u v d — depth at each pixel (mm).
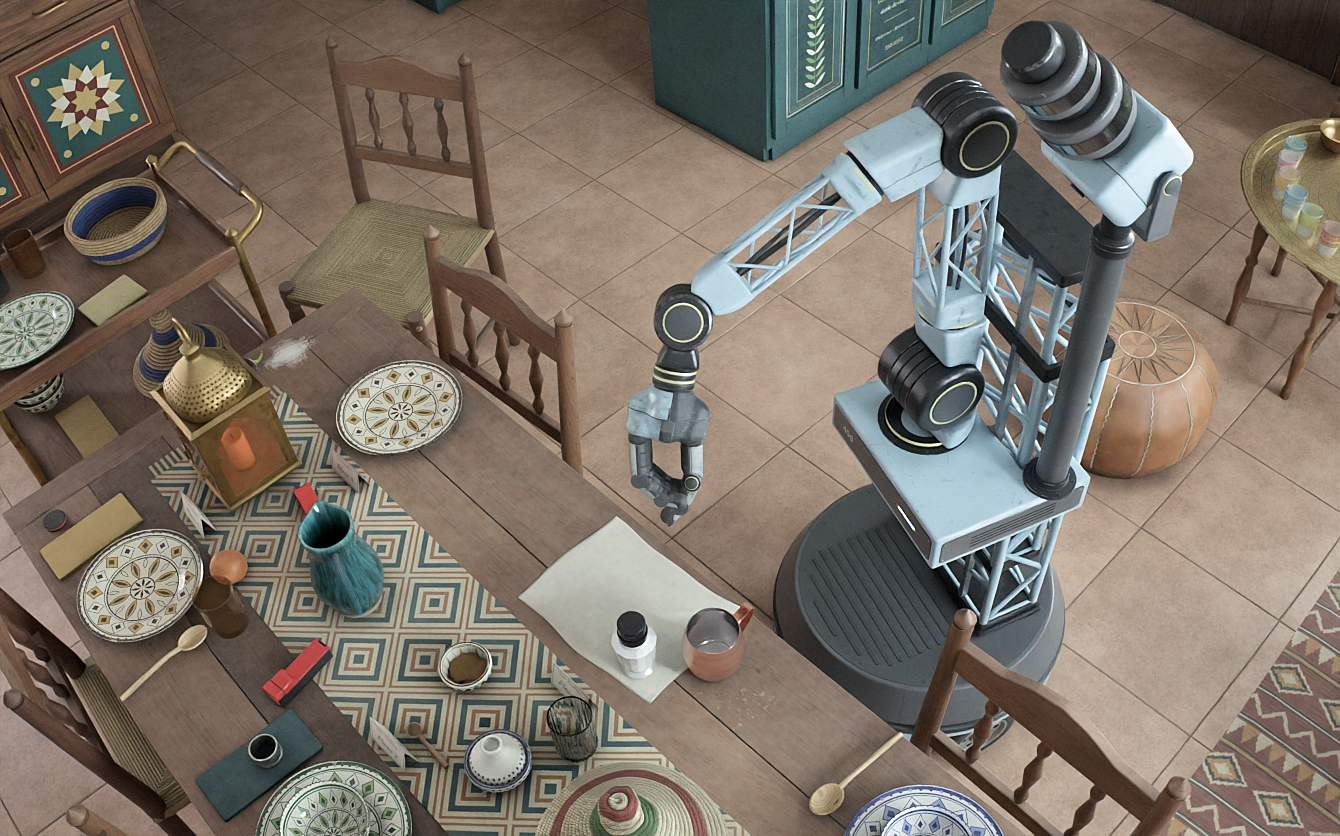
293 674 1864
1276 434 3036
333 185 3982
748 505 2996
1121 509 2914
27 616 2087
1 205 3745
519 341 3413
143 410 2643
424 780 1761
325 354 2378
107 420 2619
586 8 4652
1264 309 3345
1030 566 2466
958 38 4306
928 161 1574
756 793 1722
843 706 1807
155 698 1874
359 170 3107
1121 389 2776
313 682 1884
